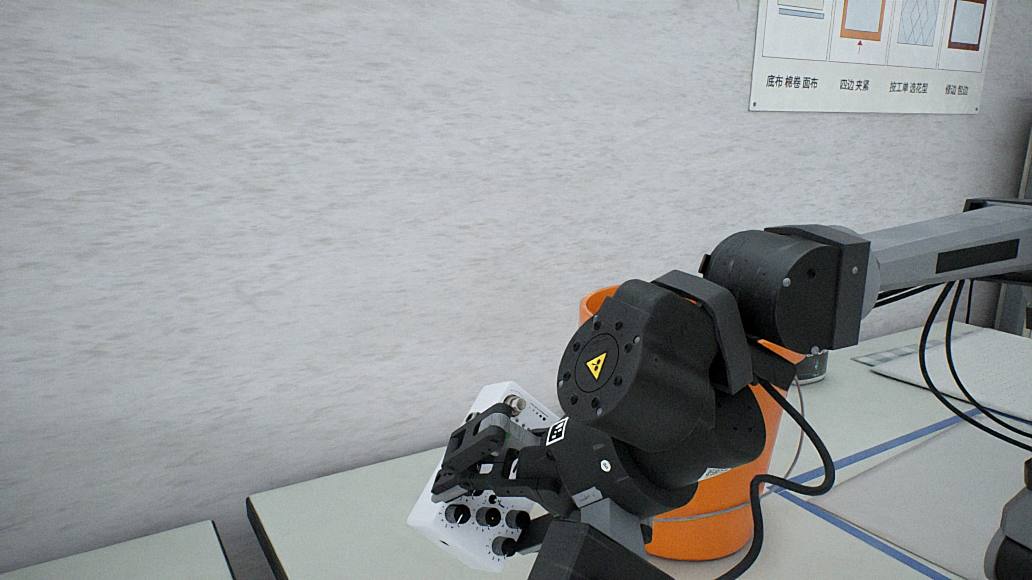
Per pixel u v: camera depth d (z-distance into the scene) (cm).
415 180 101.4
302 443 101.2
